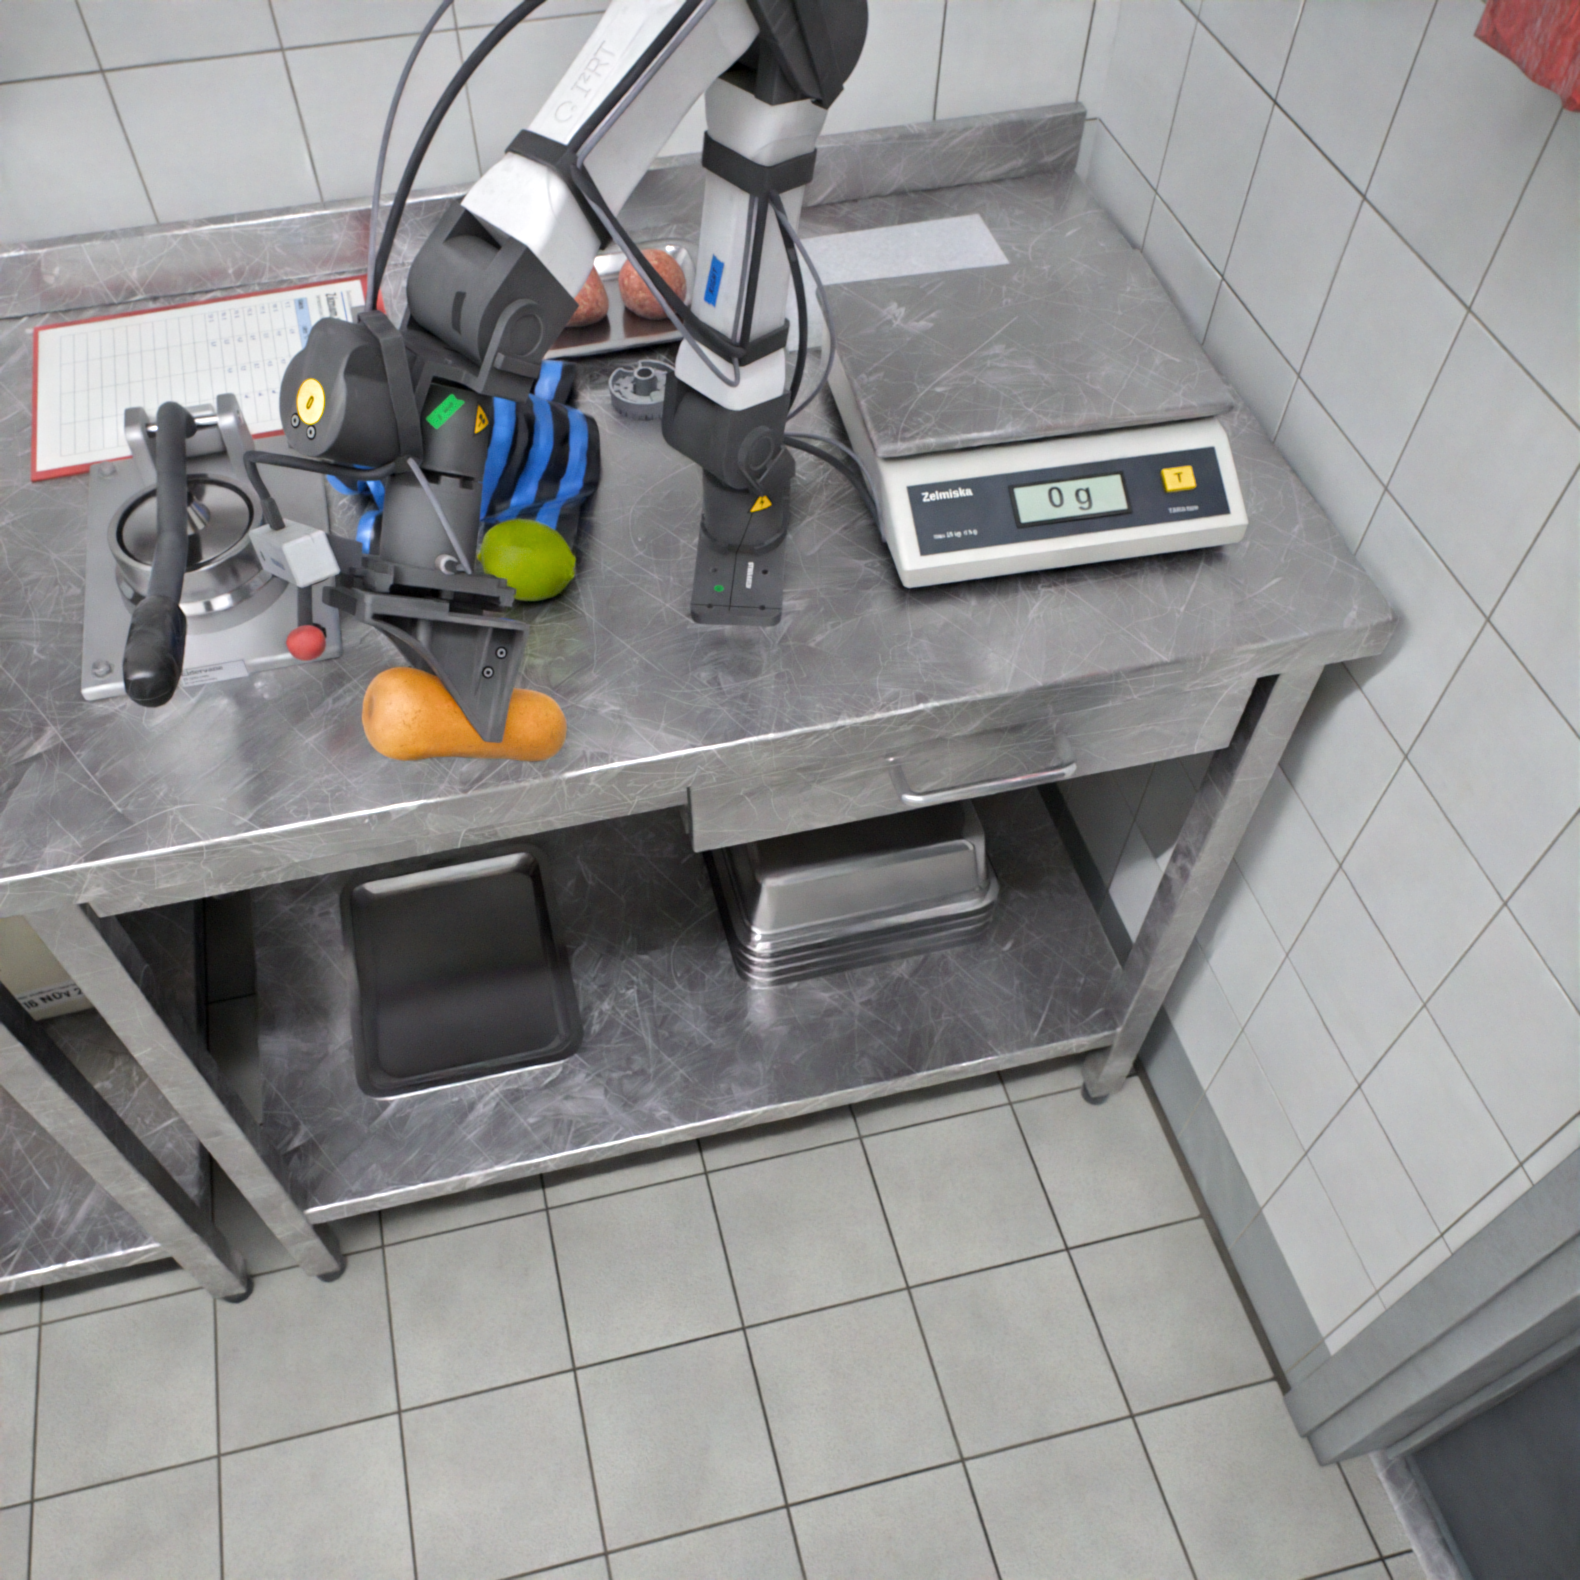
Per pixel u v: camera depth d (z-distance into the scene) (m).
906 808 1.148
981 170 1.396
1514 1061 1.074
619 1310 1.638
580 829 1.791
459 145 1.290
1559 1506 1.287
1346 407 1.114
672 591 1.074
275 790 0.965
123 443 1.177
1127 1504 1.512
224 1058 1.833
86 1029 1.629
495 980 1.658
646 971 1.668
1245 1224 1.601
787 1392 1.582
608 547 1.103
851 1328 1.623
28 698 1.016
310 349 0.738
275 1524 1.508
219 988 1.894
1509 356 0.933
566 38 1.237
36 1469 1.542
